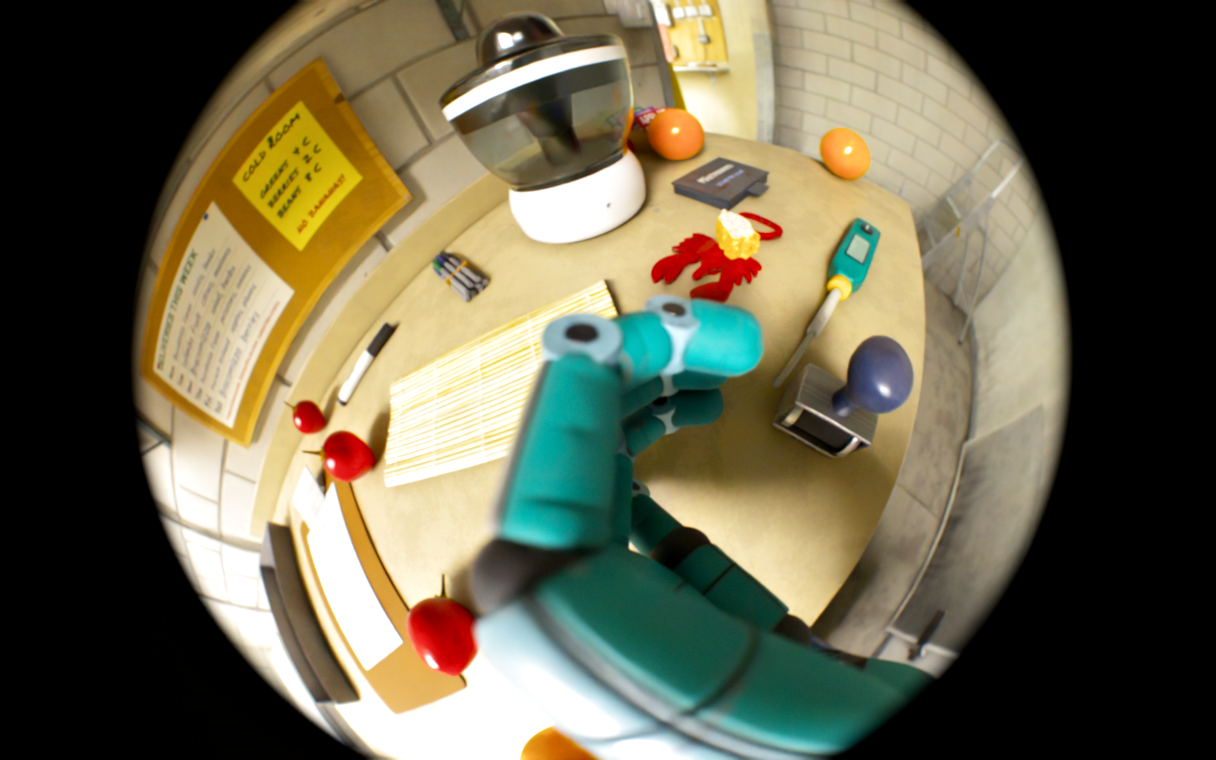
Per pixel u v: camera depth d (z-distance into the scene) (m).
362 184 0.215
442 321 0.269
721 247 0.201
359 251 0.272
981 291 0.459
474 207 0.362
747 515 0.120
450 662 0.066
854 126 0.686
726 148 0.331
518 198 0.233
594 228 0.244
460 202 0.340
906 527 0.460
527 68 0.104
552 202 0.220
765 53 0.606
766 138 1.106
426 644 0.068
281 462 0.233
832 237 0.195
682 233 0.240
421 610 0.088
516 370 0.198
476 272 0.283
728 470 0.136
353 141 0.168
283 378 0.233
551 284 0.247
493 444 0.171
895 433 0.106
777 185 0.254
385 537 0.158
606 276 0.234
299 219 0.165
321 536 0.162
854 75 0.406
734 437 0.144
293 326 0.218
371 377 0.266
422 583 0.132
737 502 0.126
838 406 0.092
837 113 0.706
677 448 0.151
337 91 0.099
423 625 0.078
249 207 0.089
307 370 0.256
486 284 0.274
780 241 0.208
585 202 0.220
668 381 0.106
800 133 1.014
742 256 0.192
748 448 0.139
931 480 0.486
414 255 0.332
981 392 0.407
